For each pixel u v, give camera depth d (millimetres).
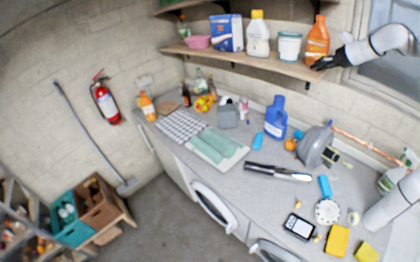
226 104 1024
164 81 1465
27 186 825
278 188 697
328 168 726
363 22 430
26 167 794
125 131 1403
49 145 916
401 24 203
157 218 1526
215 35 833
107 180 1452
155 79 1391
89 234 1055
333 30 522
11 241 528
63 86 855
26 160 784
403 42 212
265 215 616
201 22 1037
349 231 464
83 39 813
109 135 1300
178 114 1187
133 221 1466
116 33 961
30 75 636
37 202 863
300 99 859
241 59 721
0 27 322
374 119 578
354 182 641
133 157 1583
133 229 1437
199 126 1048
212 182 762
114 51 1022
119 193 1509
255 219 609
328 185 633
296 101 886
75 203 1056
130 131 1441
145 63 1251
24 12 408
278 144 890
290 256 648
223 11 859
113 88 1156
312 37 533
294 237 529
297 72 569
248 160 834
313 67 524
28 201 831
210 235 1369
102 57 979
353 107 641
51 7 532
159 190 1776
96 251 1214
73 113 949
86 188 1289
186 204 1627
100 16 811
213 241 1325
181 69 1529
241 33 780
